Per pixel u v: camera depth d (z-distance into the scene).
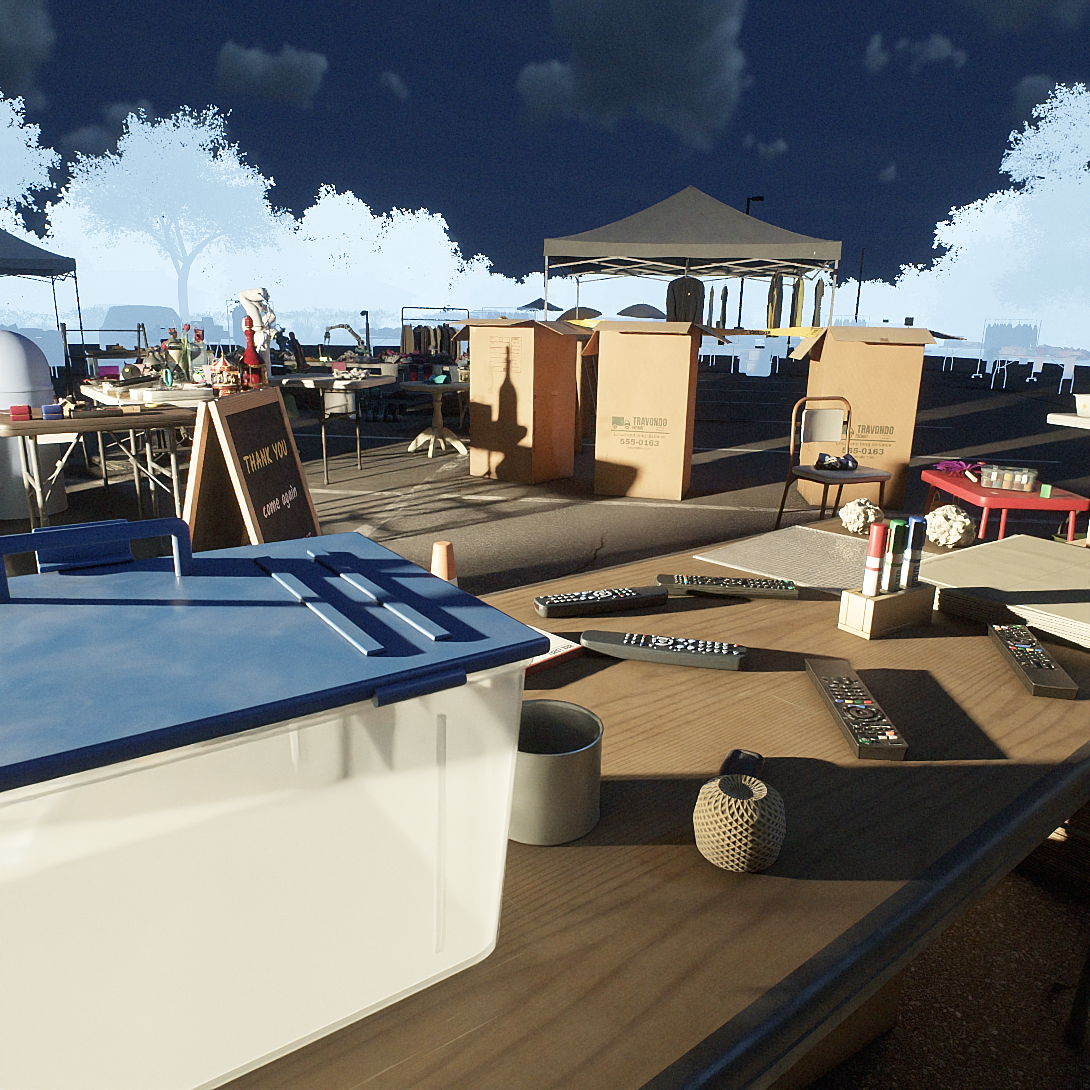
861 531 1.610
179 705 0.368
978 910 1.629
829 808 0.686
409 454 7.182
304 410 10.557
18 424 3.057
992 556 1.352
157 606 0.494
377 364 10.422
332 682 0.395
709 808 0.595
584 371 7.695
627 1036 0.460
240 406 2.555
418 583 0.549
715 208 11.126
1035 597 1.143
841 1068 1.271
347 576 0.551
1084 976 1.285
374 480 5.972
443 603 0.510
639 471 5.515
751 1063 0.455
